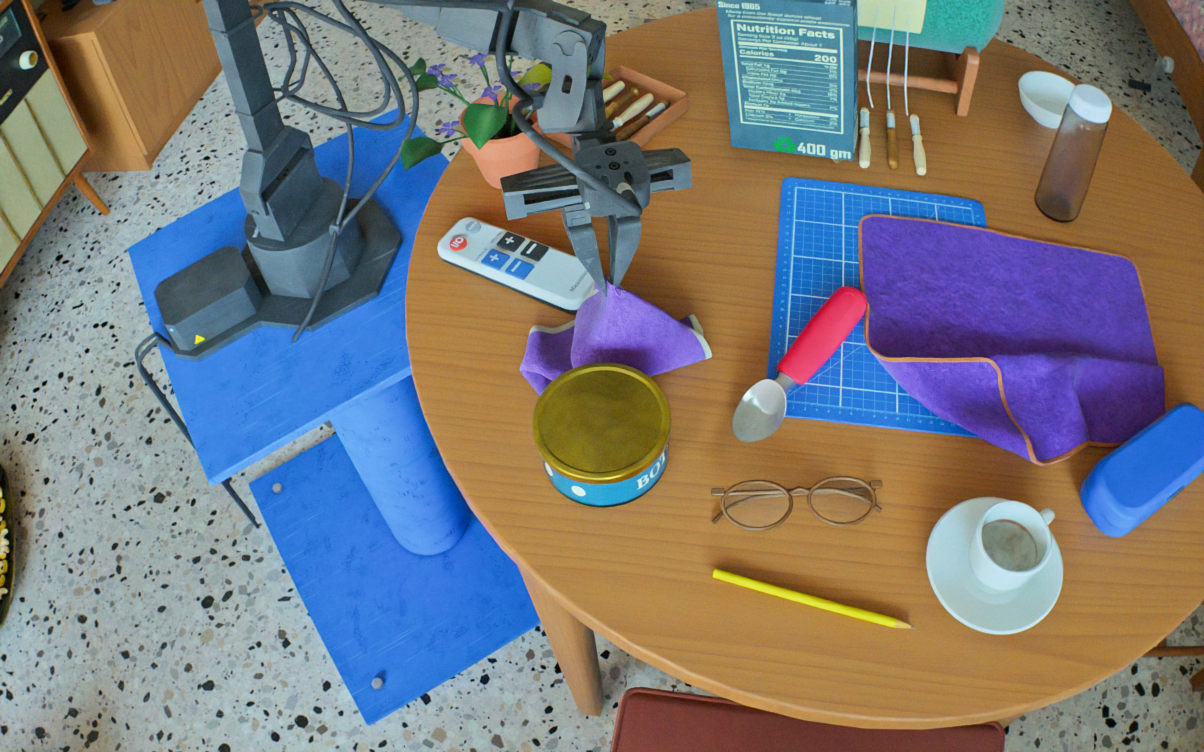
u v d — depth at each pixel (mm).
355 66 2451
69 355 1859
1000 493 677
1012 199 881
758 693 600
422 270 871
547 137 983
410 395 1197
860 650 611
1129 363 730
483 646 1388
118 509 1596
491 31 616
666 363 756
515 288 837
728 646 623
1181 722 1174
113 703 1346
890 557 654
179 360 946
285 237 928
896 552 656
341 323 959
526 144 876
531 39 635
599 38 651
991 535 629
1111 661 577
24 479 1651
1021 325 775
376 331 948
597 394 707
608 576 664
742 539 674
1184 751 1140
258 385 916
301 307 967
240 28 752
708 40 1086
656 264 853
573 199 693
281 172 910
